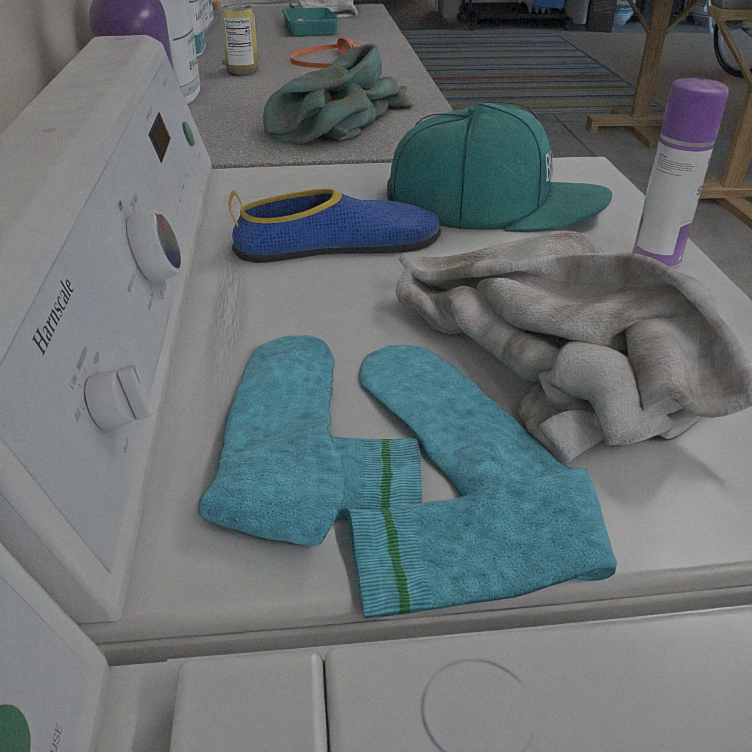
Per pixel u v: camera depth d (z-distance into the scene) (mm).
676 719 341
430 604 423
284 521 446
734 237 2915
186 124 882
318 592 435
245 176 972
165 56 890
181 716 342
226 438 526
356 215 774
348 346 647
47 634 338
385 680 357
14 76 890
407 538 458
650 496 500
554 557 435
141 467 498
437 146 814
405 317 686
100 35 942
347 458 518
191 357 632
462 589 427
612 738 334
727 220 3047
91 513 411
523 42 5743
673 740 333
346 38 1689
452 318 648
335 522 480
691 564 453
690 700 348
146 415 455
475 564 440
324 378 594
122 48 826
